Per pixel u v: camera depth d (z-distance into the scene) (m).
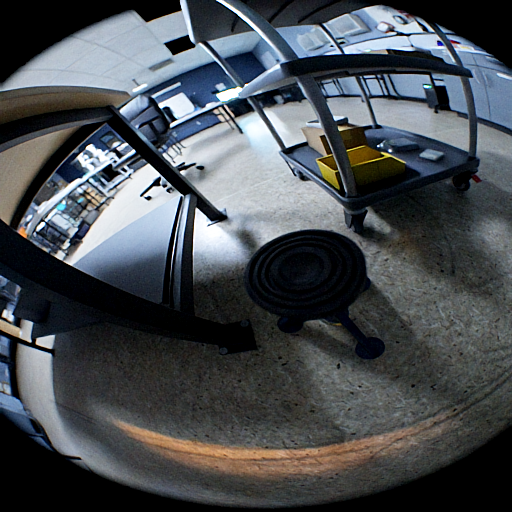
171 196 1.373
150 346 0.533
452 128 0.717
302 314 0.150
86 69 0.736
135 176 3.719
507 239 0.297
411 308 0.347
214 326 0.381
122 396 0.406
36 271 0.126
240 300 0.538
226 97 4.426
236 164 1.295
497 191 0.379
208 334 0.347
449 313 0.296
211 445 0.229
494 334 0.202
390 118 1.078
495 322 0.217
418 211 0.493
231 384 0.371
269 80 0.220
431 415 0.148
